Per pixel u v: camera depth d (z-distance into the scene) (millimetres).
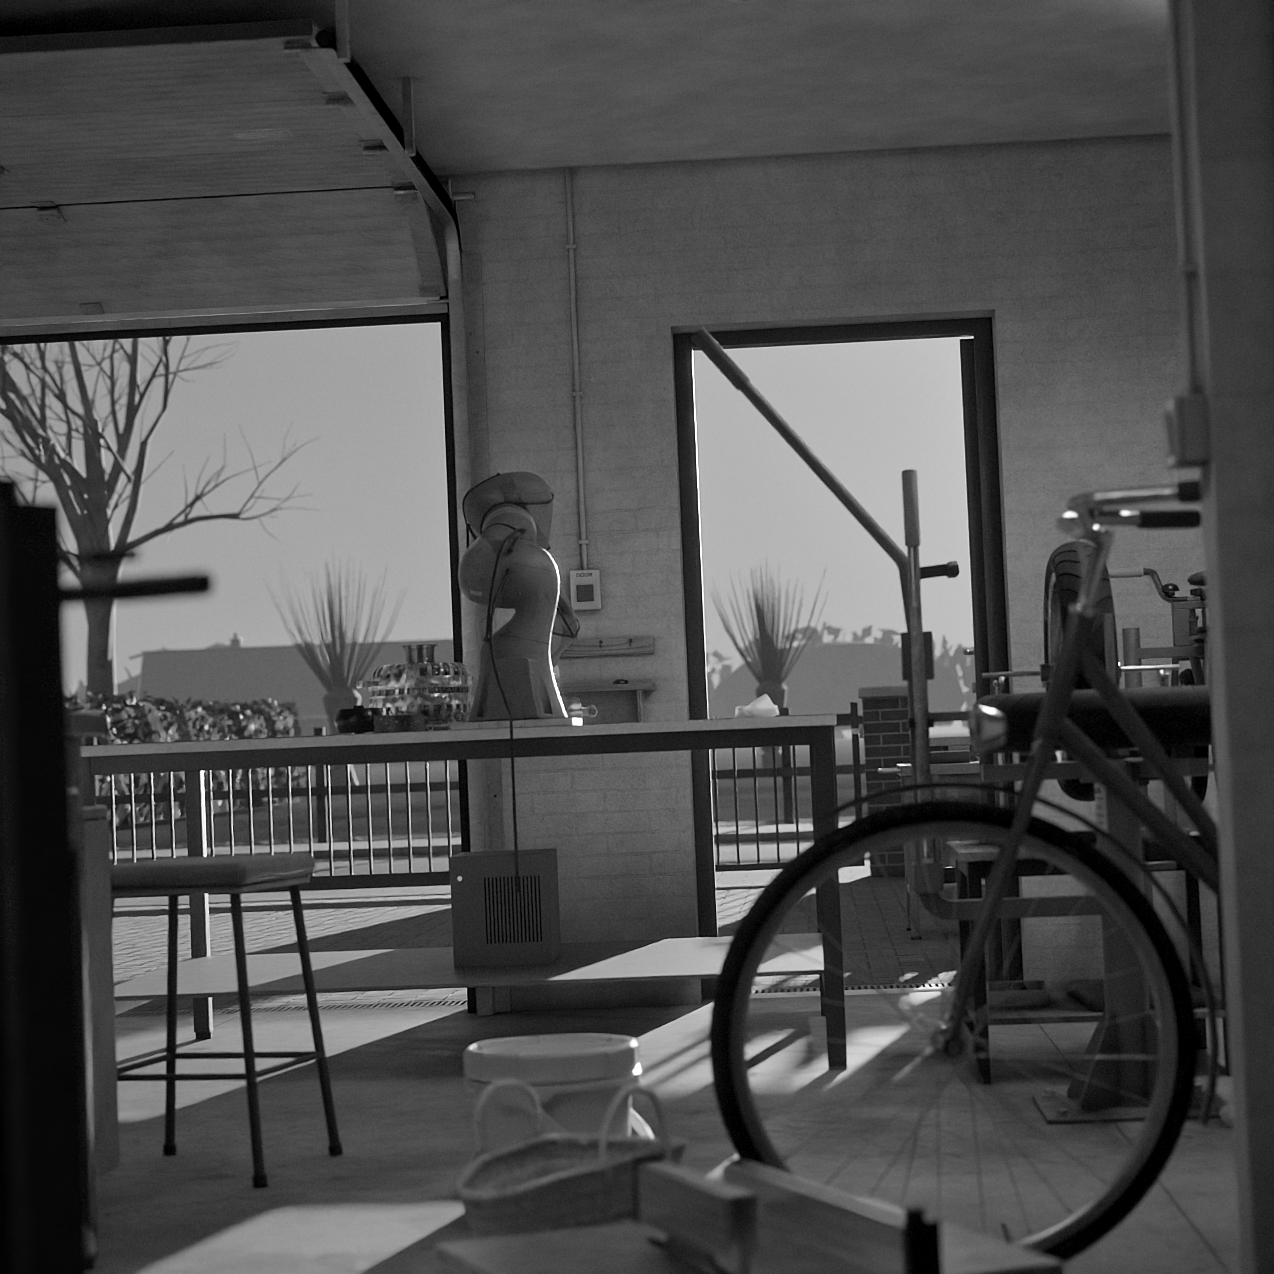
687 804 8155
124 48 6111
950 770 10267
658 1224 3002
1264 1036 3380
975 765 10262
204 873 5088
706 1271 2879
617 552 8197
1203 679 7537
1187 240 3476
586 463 8214
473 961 6987
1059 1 6588
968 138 8079
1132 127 8023
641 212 8231
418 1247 4353
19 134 6899
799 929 11062
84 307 8222
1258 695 3396
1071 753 3876
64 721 2107
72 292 8161
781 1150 5207
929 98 7544
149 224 7872
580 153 8059
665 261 8221
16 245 7955
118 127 6868
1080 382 8125
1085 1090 5474
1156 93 7600
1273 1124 3375
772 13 6586
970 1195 4618
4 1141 2106
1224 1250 4050
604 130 7769
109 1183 5151
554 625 7119
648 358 8213
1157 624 8083
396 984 6544
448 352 8242
